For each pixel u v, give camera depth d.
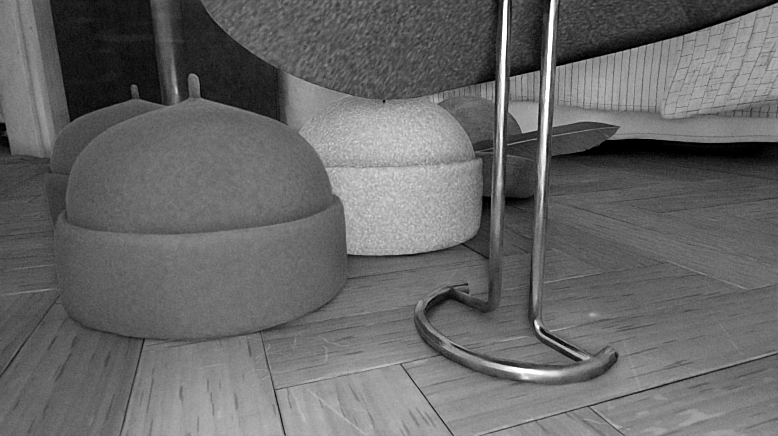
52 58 1.242
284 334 0.308
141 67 1.108
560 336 0.300
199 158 0.299
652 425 0.219
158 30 1.066
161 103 1.107
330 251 0.347
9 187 0.849
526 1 0.339
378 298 0.361
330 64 0.307
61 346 0.298
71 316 0.330
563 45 0.383
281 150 0.328
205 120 0.323
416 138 0.447
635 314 0.354
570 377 0.247
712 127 1.005
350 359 0.278
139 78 1.118
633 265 0.418
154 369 0.272
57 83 1.257
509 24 0.277
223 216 0.298
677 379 0.254
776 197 0.666
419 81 0.365
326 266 0.344
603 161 1.031
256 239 0.301
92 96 1.196
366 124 0.449
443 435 0.215
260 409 0.235
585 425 0.220
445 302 0.351
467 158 0.480
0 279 0.412
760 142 1.086
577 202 0.659
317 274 0.335
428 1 0.316
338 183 0.439
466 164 0.465
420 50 0.345
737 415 0.225
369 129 0.446
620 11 0.344
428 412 0.231
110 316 0.305
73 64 1.199
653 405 0.233
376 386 0.252
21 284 0.400
